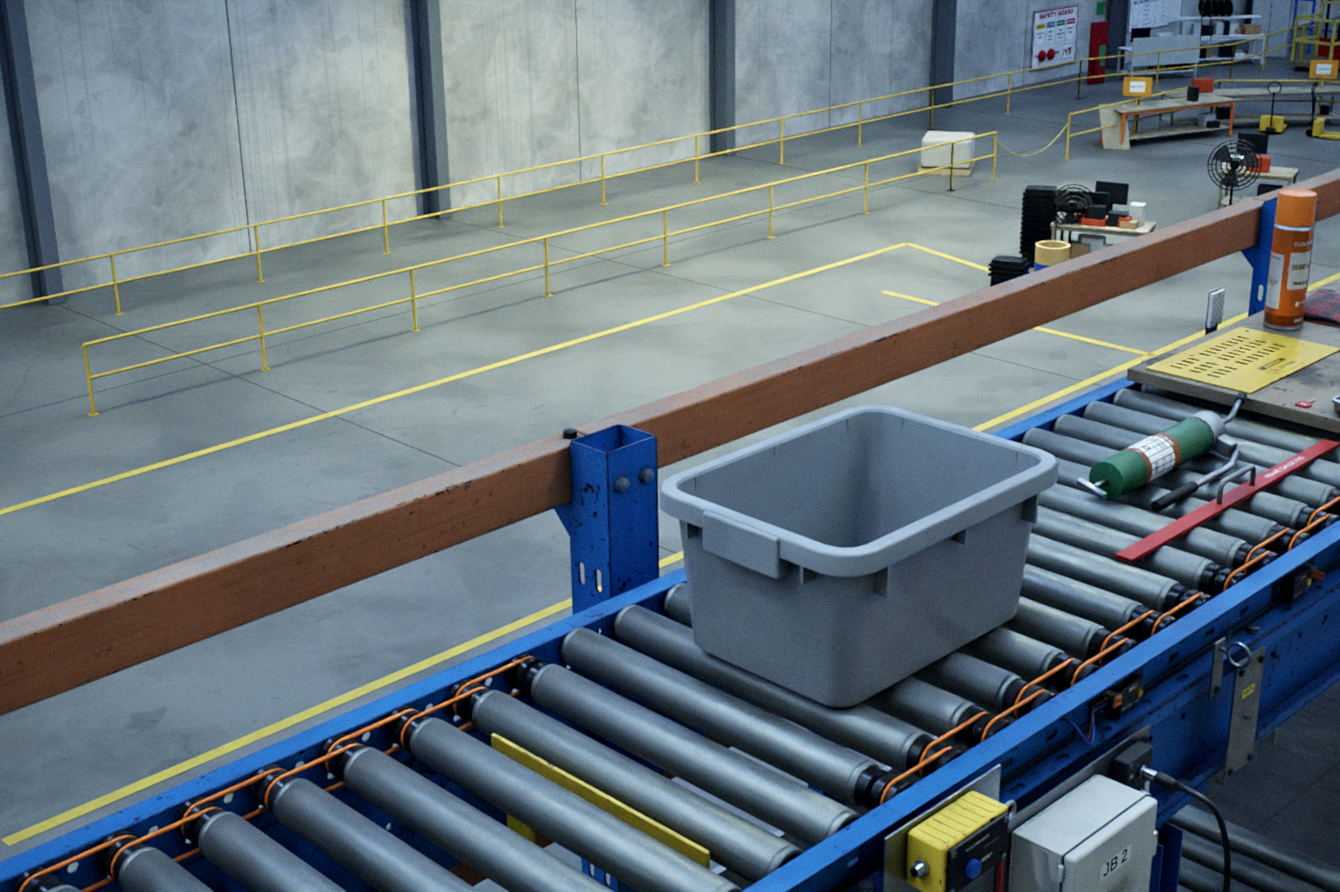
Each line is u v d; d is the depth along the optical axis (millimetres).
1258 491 2455
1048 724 1880
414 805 1753
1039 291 2997
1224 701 2250
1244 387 2762
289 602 2033
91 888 1686
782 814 1745
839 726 1904
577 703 1947
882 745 1864
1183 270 3333
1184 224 3357
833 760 1813
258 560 1988
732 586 1947
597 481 2269
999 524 1998
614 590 2315
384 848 1669
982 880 1824
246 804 1817
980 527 1970
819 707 1925
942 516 1884
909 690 1948
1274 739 2340
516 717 1903
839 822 1707
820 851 1664
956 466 2138
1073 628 2086
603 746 1840
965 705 1910
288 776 1797
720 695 1935
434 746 1861
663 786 1764
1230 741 2186
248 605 1993
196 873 1793
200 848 1719
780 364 2597
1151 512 2397
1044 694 1936
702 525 1922
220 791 1789
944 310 2845
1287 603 2295
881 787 1773
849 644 1863
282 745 1859
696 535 1963
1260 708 2337
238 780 1802
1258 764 3398
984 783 1778
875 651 1894
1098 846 1819
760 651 1950
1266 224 3498
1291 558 2264
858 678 1889
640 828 1739
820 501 2174
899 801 1743
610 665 2029
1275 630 2245
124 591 1898
